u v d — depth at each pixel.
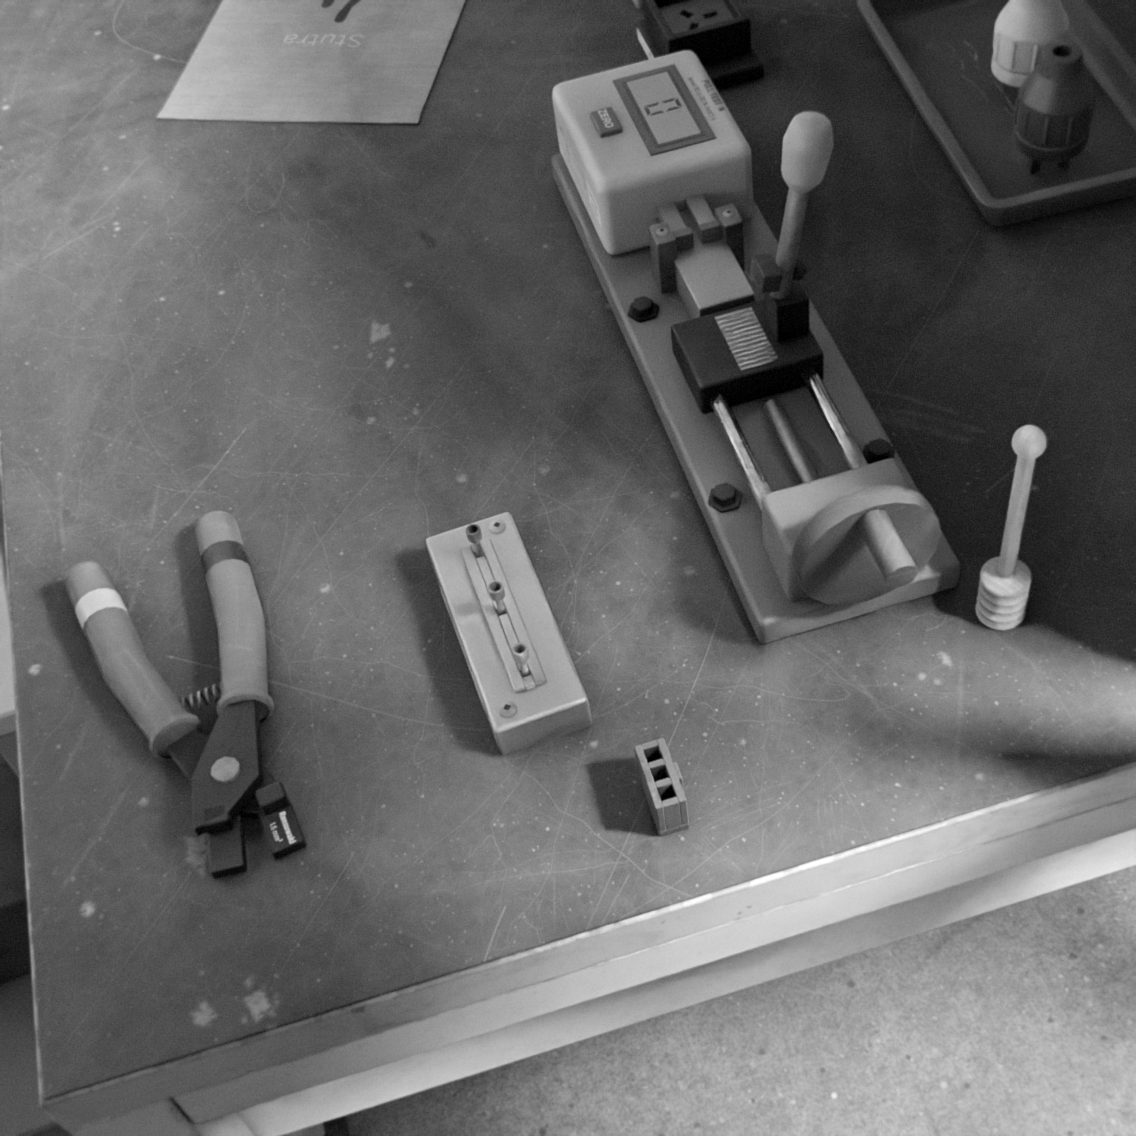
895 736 0.644
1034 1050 1.345
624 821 0.633
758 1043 1.376
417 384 0.800
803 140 0.658
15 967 1.233
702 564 0.709
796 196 0.683
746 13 0.912
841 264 0.820
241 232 0.890
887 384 0.764
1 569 0.883
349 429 0.785
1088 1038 1.347
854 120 0.892
